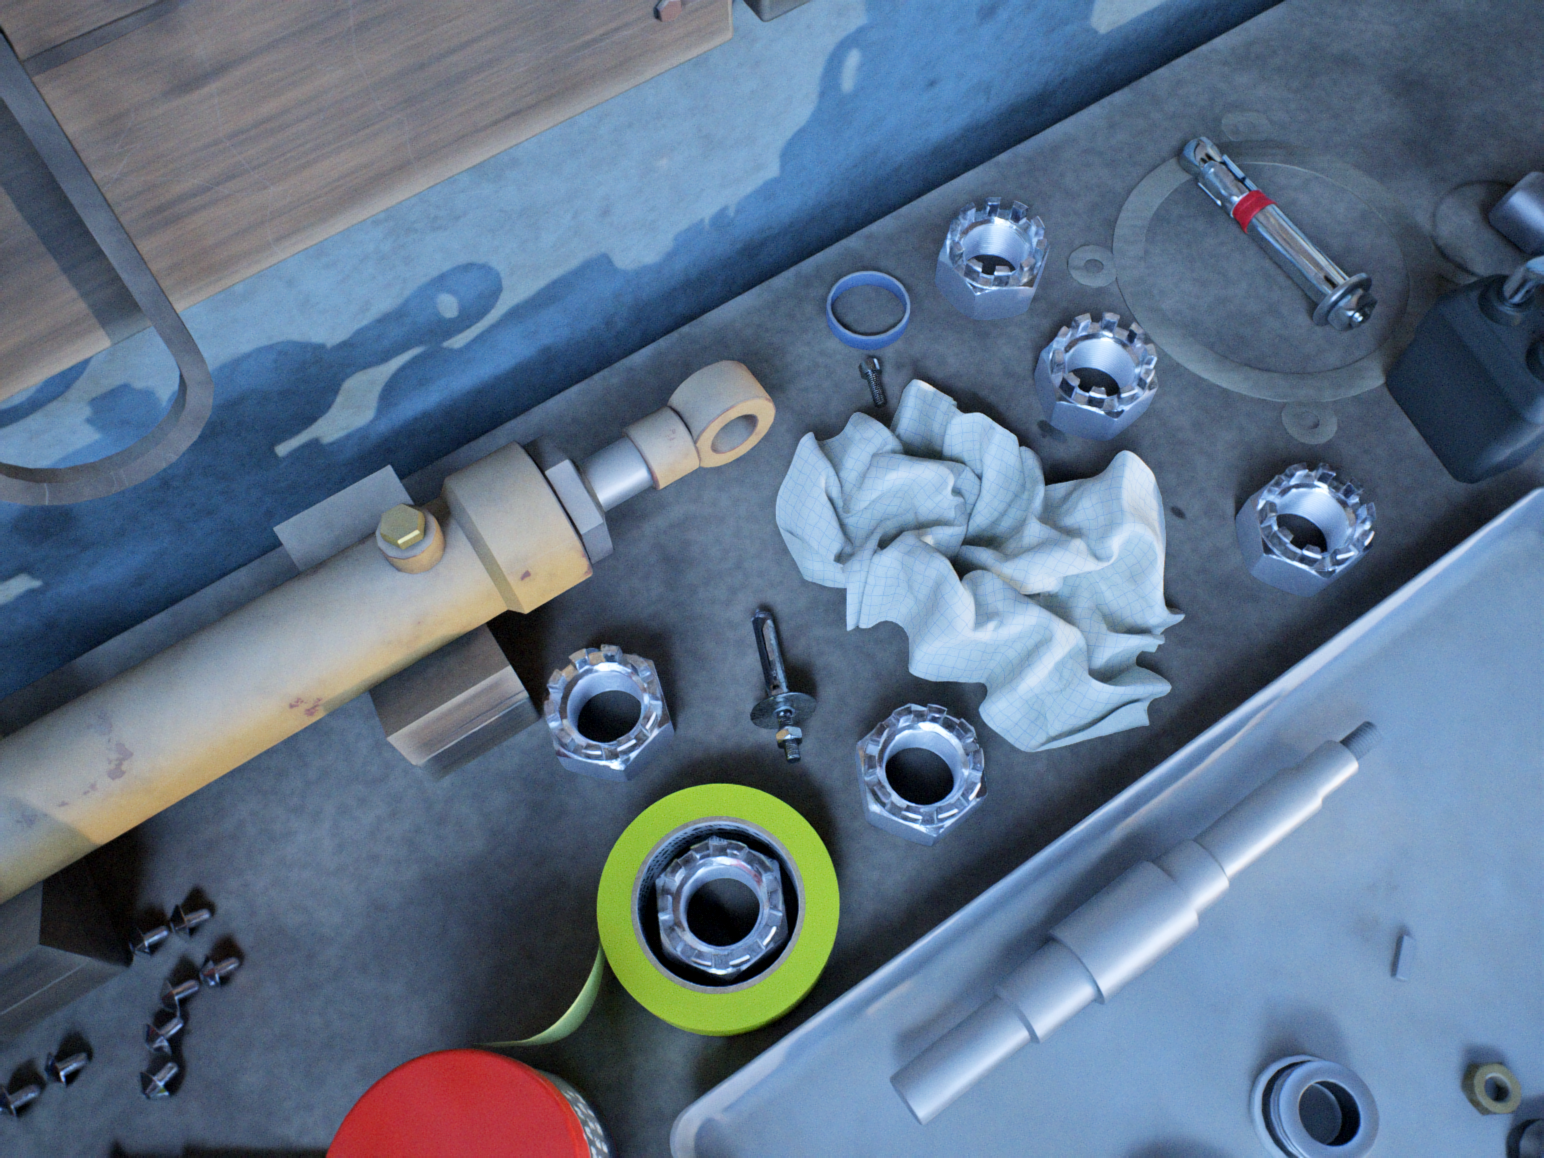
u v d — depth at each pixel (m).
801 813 0.492
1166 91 0.645
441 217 0.491
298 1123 0.449
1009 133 0.679
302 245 0.433
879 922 0.474
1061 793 0.493
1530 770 0.490
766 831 0.461
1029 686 0.484
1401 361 0.547
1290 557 0.508
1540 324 0.498
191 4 0.343
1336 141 0.629
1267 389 0.568
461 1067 0.366
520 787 0.499
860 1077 0.449
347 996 0.467
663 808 0.465
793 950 0.443
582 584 0.535
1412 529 0.538
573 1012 0.443
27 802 0.415
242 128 0.383
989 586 0.492
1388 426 0.560
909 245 0.607
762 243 0.629
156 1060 0.458
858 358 0.580
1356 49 0.655
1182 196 0.616
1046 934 0.455
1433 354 0.524
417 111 0.416
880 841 0.487
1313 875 0.475
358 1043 0.460
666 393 0.574
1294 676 0.486
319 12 0.367
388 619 0.445
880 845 0.486
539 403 0.628
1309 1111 0.441
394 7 0.380
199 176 0.388
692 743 0.505
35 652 0.557
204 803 0.499
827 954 0.442
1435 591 0.519
